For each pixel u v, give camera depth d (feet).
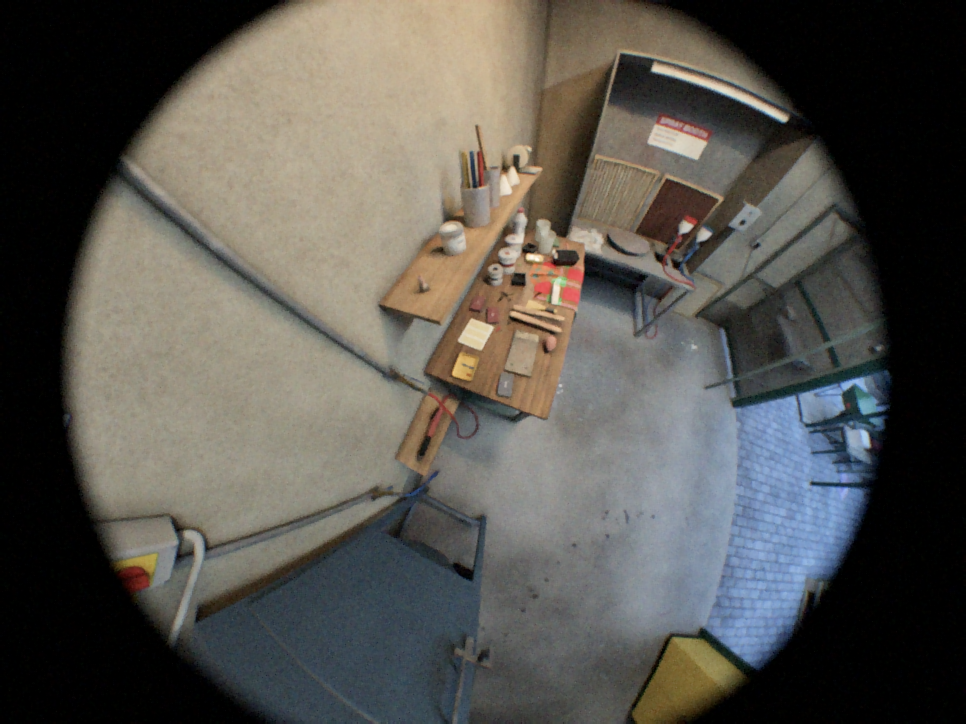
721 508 3.377
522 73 1.781
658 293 6.309
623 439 4.723
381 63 0.568
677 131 1.993
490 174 1.747
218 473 0.671
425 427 3.107
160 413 0.401
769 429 3.835
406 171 1.240
